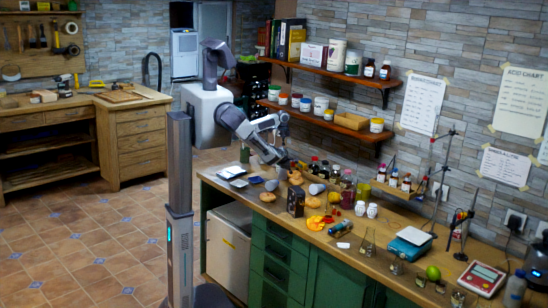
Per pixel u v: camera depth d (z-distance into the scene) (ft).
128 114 14.334
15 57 14.137
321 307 7.600
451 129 6.939
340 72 8.379
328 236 7.367
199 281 10.801
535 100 6.513
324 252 7.242
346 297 7.132
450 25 7.202
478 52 6.976
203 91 7.202
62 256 11.414
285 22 8.926
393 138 8.376
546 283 6.244
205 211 9.907
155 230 12.802
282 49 9.133
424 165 8.033
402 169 8.379
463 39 7.091
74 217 13.208
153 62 17.617
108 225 12.913
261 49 20.365
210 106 6.946
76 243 11.977
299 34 9.092
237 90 19.578
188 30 18.339
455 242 7.425
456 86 7.331
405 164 8.302
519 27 6.487
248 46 20.696
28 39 14.242
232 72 20.640
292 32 8.949
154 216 13.529
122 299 10.053
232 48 20.299
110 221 13.116
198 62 19.433
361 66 8.189
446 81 7.406
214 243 9.804
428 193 8.080
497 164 7.084
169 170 7.568
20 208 13.513
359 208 8.008
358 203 8.014
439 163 7.817
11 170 14.607
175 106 18.913
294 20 9.046
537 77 6.435
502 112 6.873
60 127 15.853
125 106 14.118
